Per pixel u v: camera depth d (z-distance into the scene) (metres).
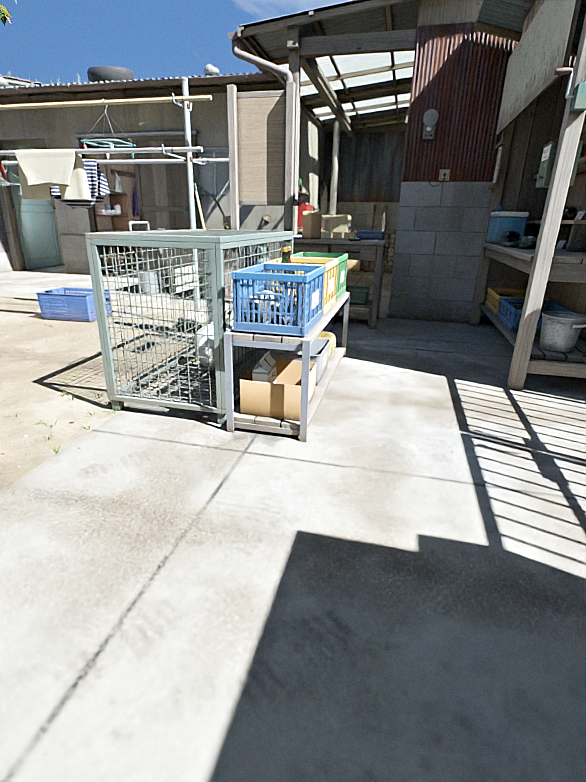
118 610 1.045
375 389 2.452
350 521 1.370
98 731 0.799
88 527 1.321
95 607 1.052
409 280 4.121
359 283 6.615
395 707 0.848
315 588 1.118
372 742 0.790
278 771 0.746
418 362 2.940
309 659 0.937
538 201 3.614
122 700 0.851
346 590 1.114
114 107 5.956
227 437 1.882
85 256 6.843
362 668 0.921
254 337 1.760
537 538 1.312
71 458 1.695
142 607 1.054
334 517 1.387
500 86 3.459
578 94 1.935
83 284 5.999
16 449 1.752
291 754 0.770
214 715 0.829
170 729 0.804
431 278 4.067
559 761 0.768
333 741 0.791
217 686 0.880
